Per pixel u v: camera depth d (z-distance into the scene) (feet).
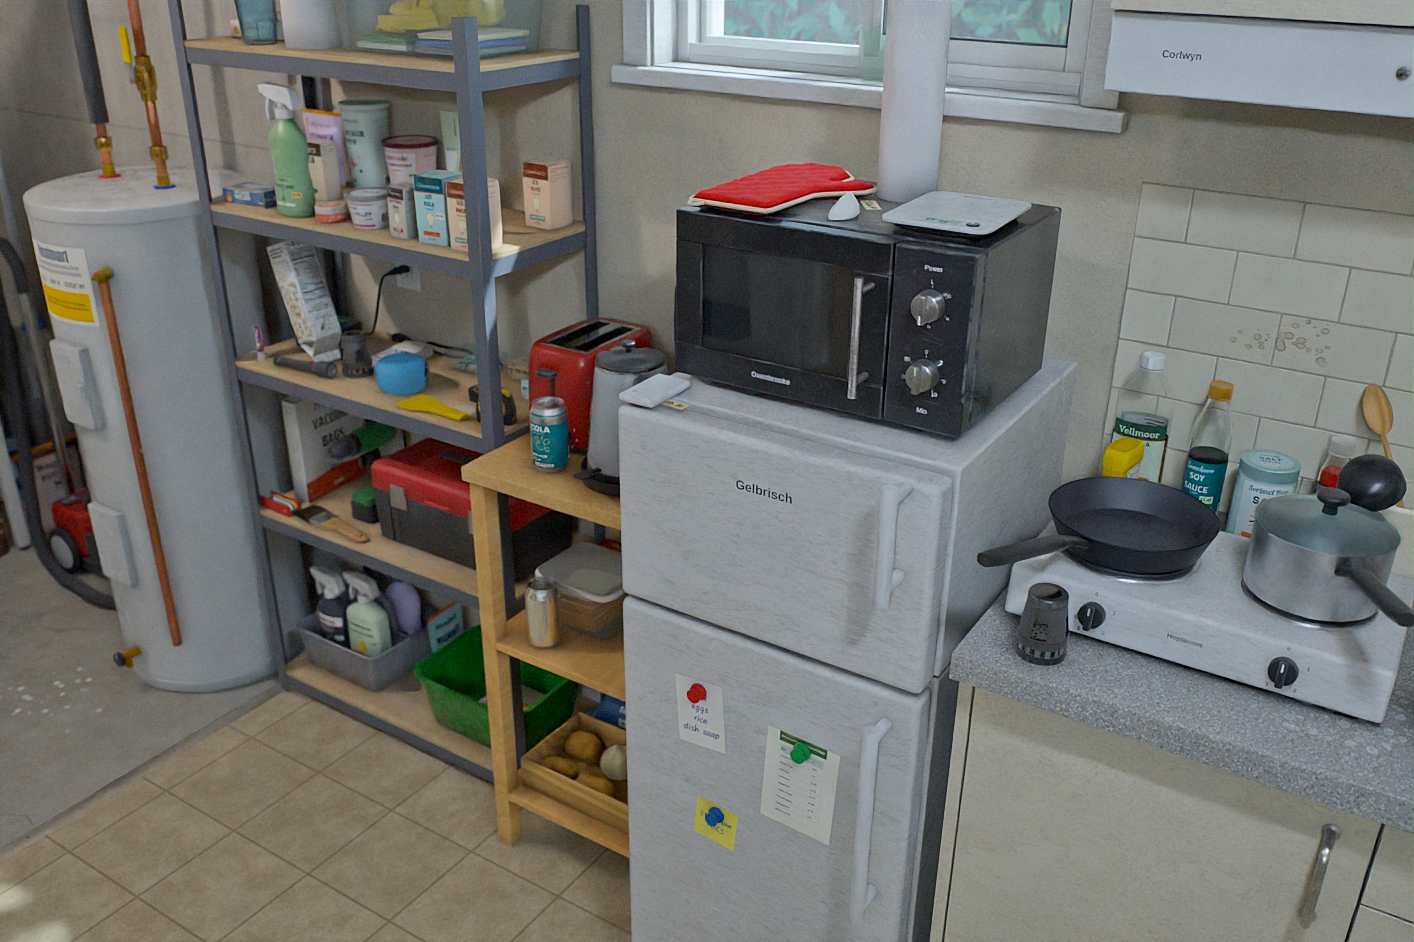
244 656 9.872
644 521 5.915
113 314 8.395
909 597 5.229
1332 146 5.485
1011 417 5.628
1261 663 4.803
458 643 9.414
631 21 7.188
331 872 8.048
